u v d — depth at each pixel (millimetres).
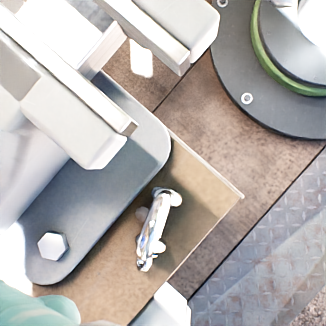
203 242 1186
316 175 1164
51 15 237
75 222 285
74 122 172
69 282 300
